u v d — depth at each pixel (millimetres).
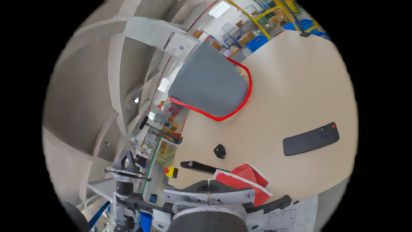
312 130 85
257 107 268
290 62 168
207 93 295
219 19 2652
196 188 99
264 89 264
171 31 915
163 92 8037
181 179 461
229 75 275
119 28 492
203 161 385
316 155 69
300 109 131
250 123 270
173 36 1001
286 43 175
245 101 317
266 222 181
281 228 100
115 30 453
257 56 368
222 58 258
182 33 967
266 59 294
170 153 3731
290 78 169
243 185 127
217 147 319
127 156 214
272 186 129
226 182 131
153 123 12760
